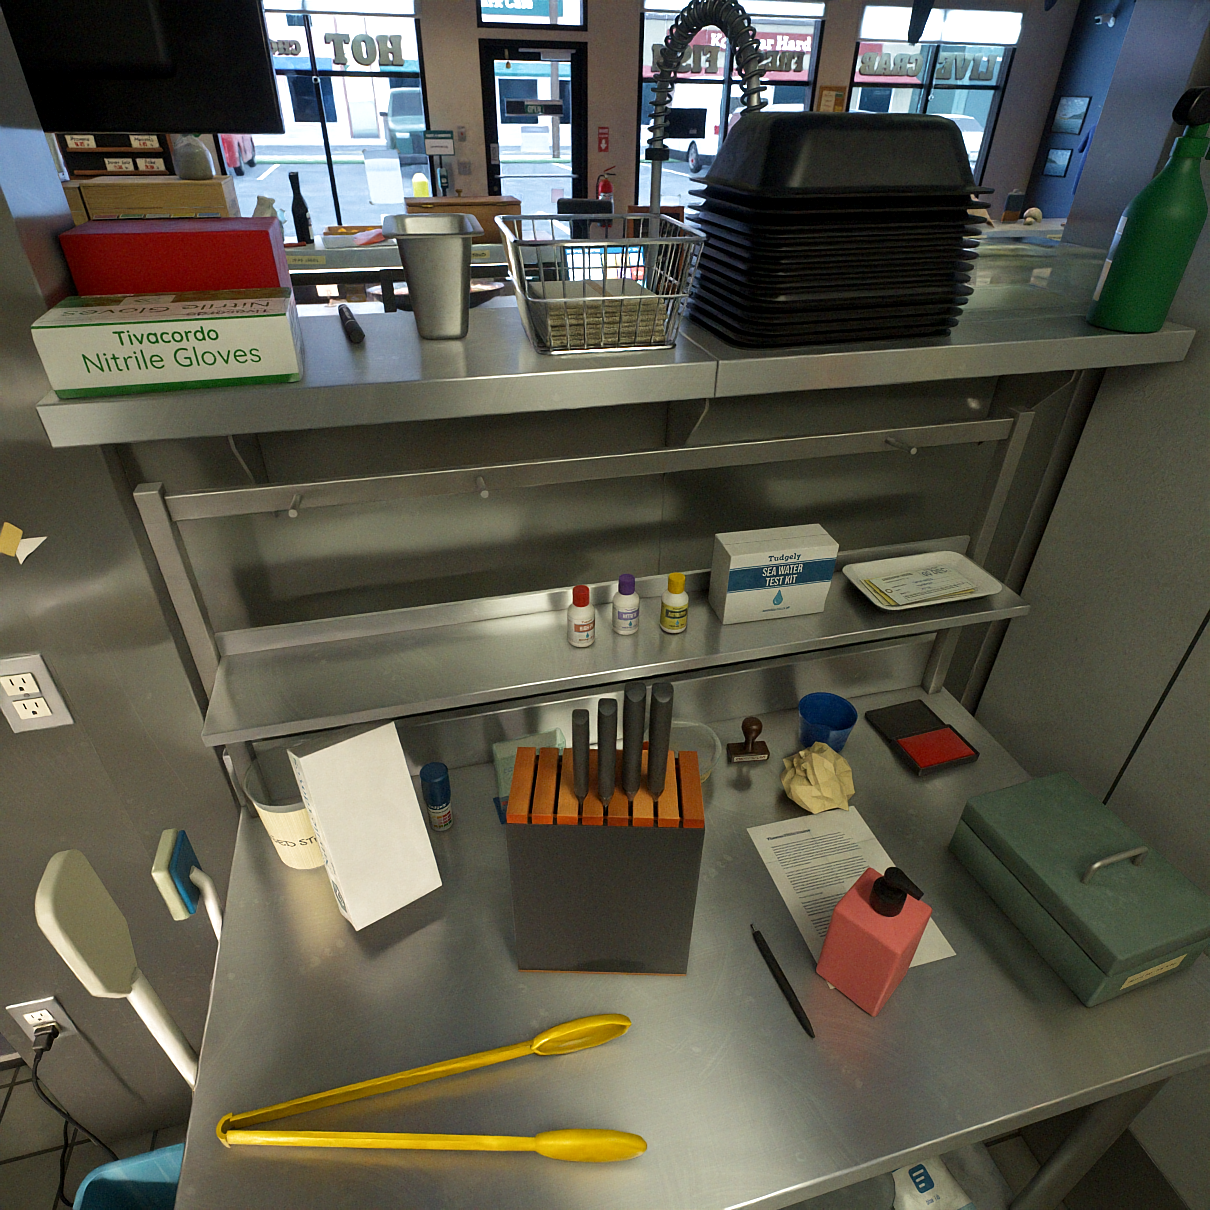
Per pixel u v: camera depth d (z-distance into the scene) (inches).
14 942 45.79
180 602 33.95
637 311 33.14
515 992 33.94
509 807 29.11
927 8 114.82
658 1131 29.45
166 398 27.76
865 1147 29.09
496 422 37.54
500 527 40.77
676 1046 32.09
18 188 27.95
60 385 27.05
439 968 34.82
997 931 36.75
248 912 37.07
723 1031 32.64
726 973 34.80
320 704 33.88
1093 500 46.43
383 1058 31.54
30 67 32.03
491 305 120.09
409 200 104.75
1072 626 49.23
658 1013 33.24
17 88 28.99
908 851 40.61
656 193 52.40
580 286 35.08
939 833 41.63
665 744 27.72
